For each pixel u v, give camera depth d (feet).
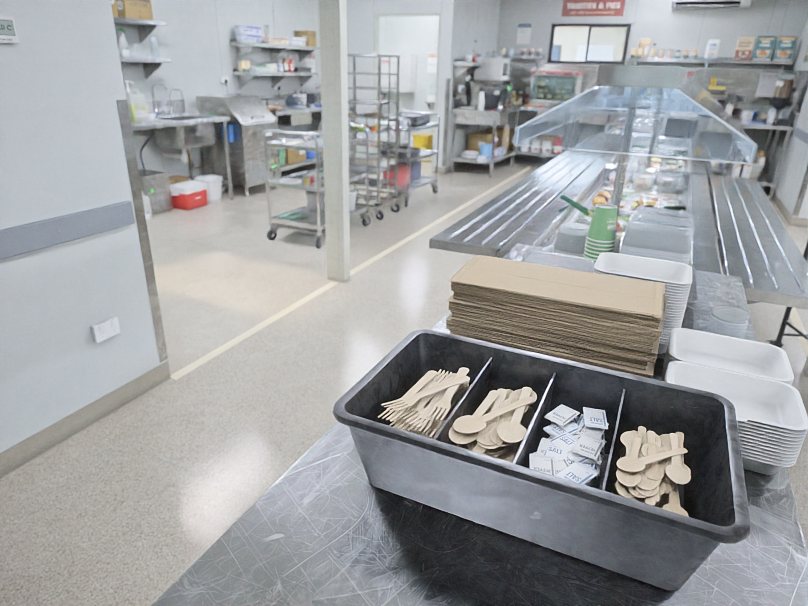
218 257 14.876
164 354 8.990
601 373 2.885
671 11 26.677
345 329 11.060
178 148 18.979
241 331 10.861
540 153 29.368
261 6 23.427
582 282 3.606
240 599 2.122
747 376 3.112
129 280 8.122
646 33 27.408
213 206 20.003
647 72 5.448
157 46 19.271
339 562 2.291
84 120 7.051
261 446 7.643
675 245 4.794
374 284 13.351
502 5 29.714
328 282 13.395
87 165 7.201
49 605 5.356
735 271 6.193
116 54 7.272
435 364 3.267
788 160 22.110
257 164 21.606
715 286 5.363
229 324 11.134
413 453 2.425
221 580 2.197
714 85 26.434
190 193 19.194
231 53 22.409
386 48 33.189
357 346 10.410
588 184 10.682
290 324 11.206
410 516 2.534
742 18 25.634
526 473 2.144
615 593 2.189
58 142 6.807
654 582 2.202
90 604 5.377
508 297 3.461
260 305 12.036
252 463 7.316
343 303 12.251
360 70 27.086
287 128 26.515
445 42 24.931
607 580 2.244
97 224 7.405
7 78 6.164
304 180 15.473
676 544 2.044
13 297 6.673
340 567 2.268
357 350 10.265
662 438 2.641
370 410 2.760
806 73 22.110
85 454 7.396
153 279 8.503
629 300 3.344
